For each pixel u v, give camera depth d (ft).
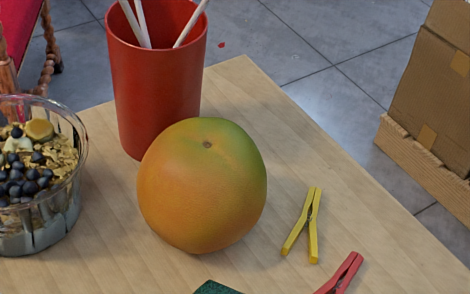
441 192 5.121
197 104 1.605
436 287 1.491
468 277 1.521
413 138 5.268
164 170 1.311
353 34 6.915
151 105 1.501
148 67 1.407
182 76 1.457
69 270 1.425
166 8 1.577
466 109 4.576
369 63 6.544
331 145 1.814
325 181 1.707
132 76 1.442
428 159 5.070
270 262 1.495
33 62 6.009
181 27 1.603
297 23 6.967
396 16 7.276
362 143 5.633
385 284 1.482
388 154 5.527
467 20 4.303
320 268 1.497
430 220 5.045
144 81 1.442
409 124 5.167
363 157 5.502
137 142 1.621
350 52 6.657
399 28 7.094
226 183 1.303
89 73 5.973
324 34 6.859
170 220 1.318
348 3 7.386
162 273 1.443
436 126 4.905
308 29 6.901
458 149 4.789
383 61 6.595
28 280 1.397
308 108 5.916
